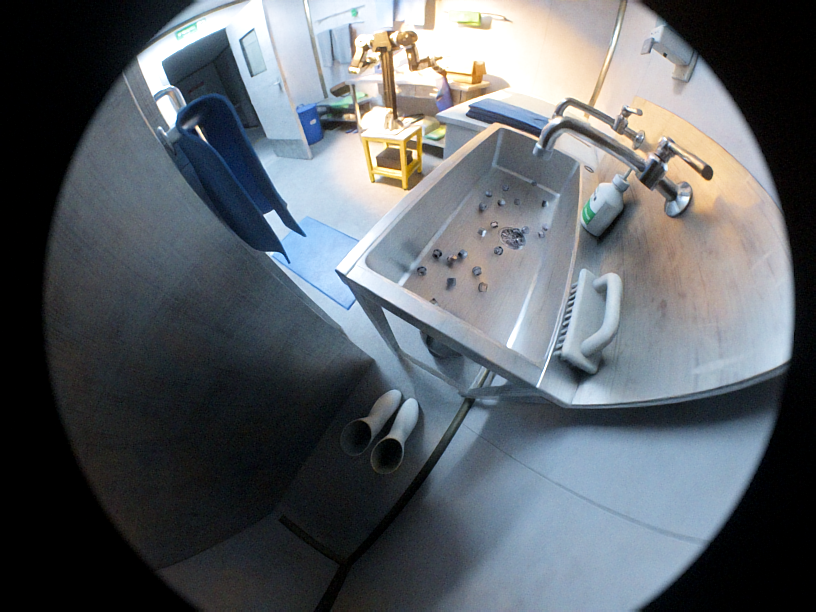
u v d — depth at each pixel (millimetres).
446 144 823
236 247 219
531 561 119
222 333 248
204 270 186
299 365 495
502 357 262
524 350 350
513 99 922
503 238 580
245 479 409
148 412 124
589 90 801
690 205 96
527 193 645
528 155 598
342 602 253
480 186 650
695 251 92
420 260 525
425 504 586
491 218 586
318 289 1263
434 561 262
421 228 458
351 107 2134
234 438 335
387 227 350
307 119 1808
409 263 499
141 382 116
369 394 1024
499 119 637
